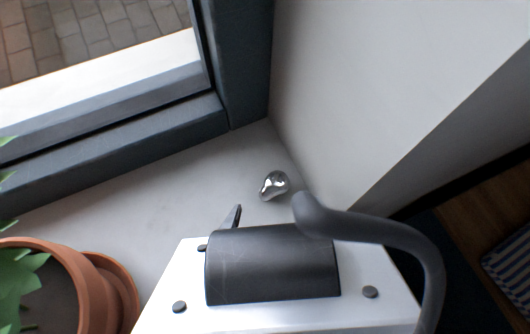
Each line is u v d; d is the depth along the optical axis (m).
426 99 0.129
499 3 0.089
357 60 0.162
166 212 0.327
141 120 0.312
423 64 0.123
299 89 0.250
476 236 0.643
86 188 0.331
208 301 0.127
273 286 0.125
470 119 0.151
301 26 0.205
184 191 0.336
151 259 0.308
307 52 0.212
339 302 0.121
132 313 0.281
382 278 0.131
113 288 0.275
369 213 0.426
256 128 0.368
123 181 0.339
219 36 0.230
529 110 0.221
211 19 0.217
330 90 0.203
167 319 0.123
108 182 0.339
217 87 0.316
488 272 0.603
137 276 0.302
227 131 0.359
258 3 0.220
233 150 0.356
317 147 0.264
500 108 0.161
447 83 0.116
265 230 0.142
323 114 0.227
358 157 0.203
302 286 0.125
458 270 0.705
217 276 0.128
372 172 0.194
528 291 0.571
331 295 0.124
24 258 0.185
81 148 0.299
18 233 0.316
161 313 0.127
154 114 0.315
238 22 0.227
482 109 0.142
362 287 0.127
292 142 0.324
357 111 0.182
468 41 0.102
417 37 0.120
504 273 0.583
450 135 0.165
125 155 0.310
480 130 0.199
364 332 0.111
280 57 0.261
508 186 0.687
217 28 0.223
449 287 0.763
